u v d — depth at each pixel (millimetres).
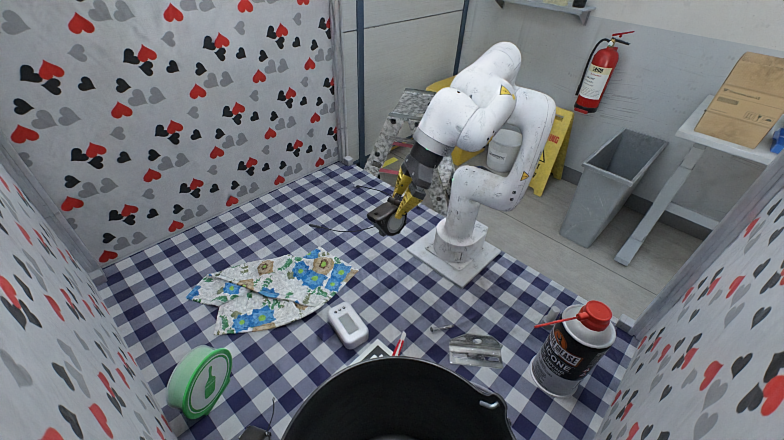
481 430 551
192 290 924
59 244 779
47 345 323
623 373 803
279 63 1058
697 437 338
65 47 714
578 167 2811
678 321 653
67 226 840
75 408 294
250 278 942
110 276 953
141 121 872
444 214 2283
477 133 588
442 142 618
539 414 729
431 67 2919
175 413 704
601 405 747
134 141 882
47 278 481
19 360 252
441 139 615
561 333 671
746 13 1843
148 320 858
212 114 988
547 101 738
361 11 2175
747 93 1508
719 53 1976
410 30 2555
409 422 658
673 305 769
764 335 339
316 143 1311
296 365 787
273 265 945
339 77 1205
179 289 930
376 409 633
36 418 224
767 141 1634
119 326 843
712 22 1943
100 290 918
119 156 874
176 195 1024
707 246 677
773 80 1439
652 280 2143
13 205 568
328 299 914
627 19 2193
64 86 741
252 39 969
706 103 1963
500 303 936
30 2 653
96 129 815
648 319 833
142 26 786
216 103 981
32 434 209
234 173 1126
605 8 2245
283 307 887
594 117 2569
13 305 305
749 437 268
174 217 1052
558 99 2690
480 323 887
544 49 2603
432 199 2234
